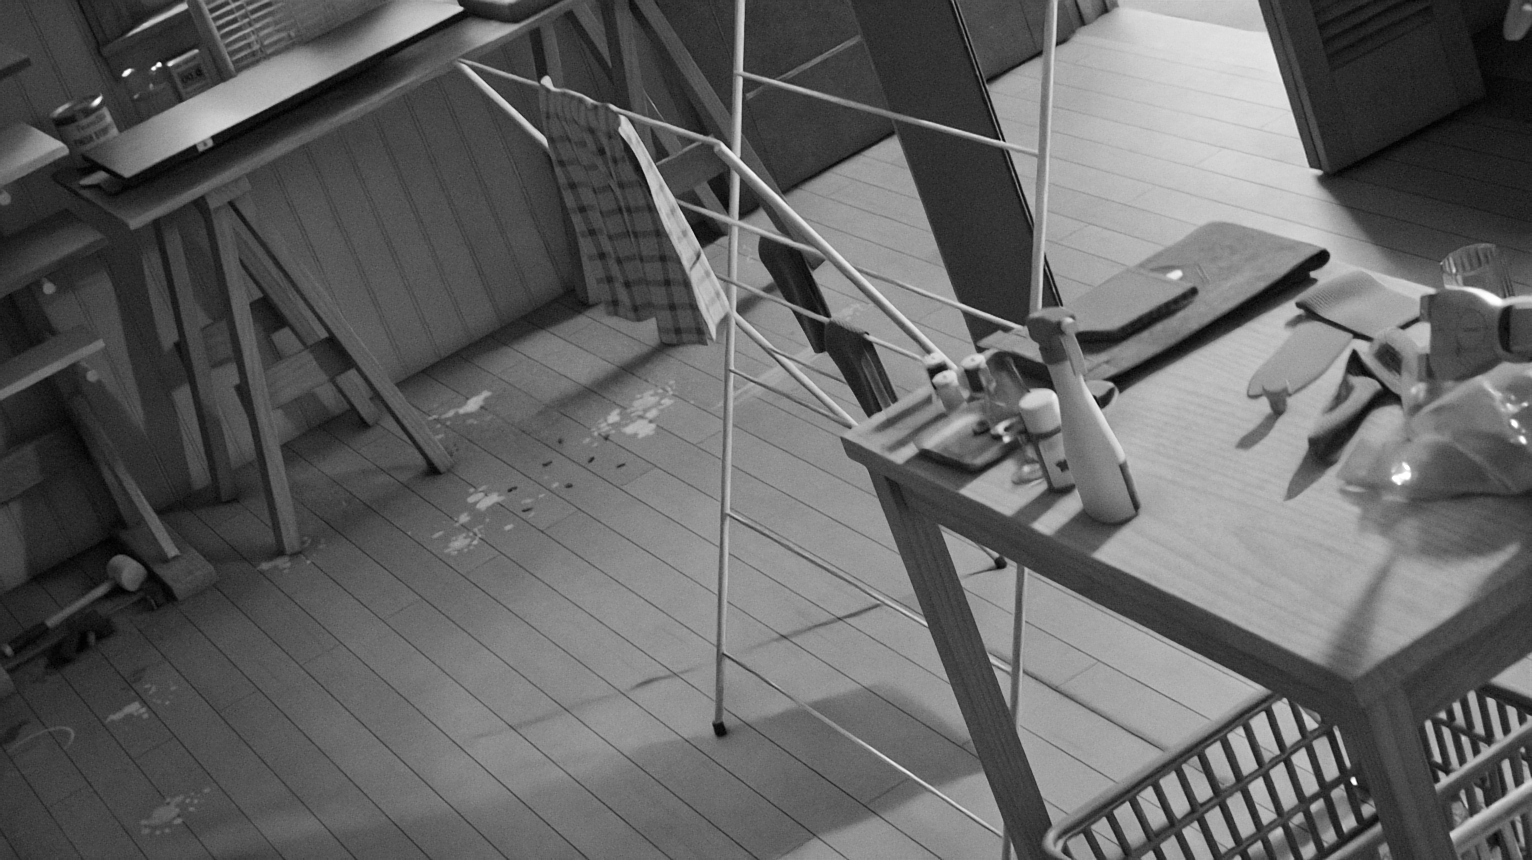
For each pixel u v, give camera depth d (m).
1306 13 5.771
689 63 6.216
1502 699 3.680
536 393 6.387
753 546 5.363
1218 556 3.031
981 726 3.726
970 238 4.340
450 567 5.749
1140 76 6.790
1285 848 3.990
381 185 6.627
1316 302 3.431
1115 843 4.140
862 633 4.933
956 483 3.387
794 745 4.689
